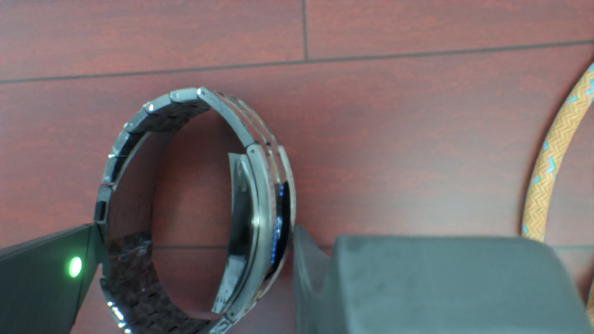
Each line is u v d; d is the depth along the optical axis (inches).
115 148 5.57
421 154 6.01
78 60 6.77
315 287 3.19
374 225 6.17
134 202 6.16
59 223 6.99
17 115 7.00
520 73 5.74
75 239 5.27
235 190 4.96
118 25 6.62
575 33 5.60
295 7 6.17
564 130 5.44
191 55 6.46
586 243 5.73
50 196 6.99
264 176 5.03
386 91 6.04
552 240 5.80
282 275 6.44
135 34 6.59
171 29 6.49
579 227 5.73
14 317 4.22
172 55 6.51
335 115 6.17
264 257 5.08
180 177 6.60
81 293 5.46
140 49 6.59
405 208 6.09
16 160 7.05
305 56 6.19
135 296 6.05
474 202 5.93
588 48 5.59
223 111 5.14
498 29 5.75
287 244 5.88
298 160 6.29
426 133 5.98
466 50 5.83
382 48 6.01
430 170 6.00
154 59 6.56
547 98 5.71
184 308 6.72
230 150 6.45
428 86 5.94
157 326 5.94
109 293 5.69
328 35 6.12
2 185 7.12
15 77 6.97
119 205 5.85
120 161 5.65
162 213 6.69
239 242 4.97
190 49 6.46
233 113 5.10
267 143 5.53
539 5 5.65
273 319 6.50
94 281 6.95
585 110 5.44
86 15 6.70
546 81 5.70
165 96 5.34
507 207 5.87
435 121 5.95
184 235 6.65
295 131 6.28
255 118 5.74
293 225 5.95
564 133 5.44
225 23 6.35
